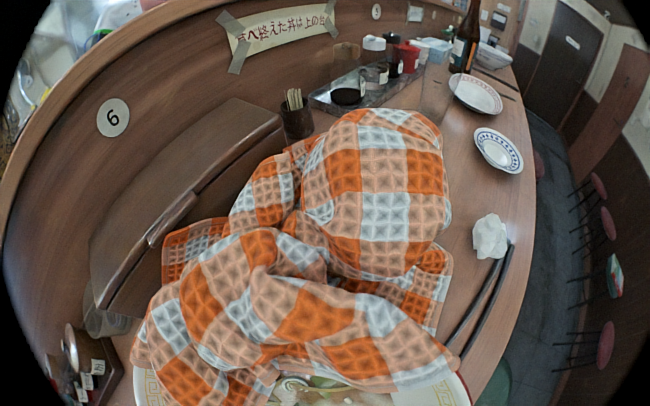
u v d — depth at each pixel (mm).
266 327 69
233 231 150
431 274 158
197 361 61
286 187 182
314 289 78
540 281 752
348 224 107
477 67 532
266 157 187
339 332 73
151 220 111
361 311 69
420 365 58
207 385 54
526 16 1035
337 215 114
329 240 125
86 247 100
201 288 70
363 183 110
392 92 329
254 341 71
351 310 69
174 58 129
